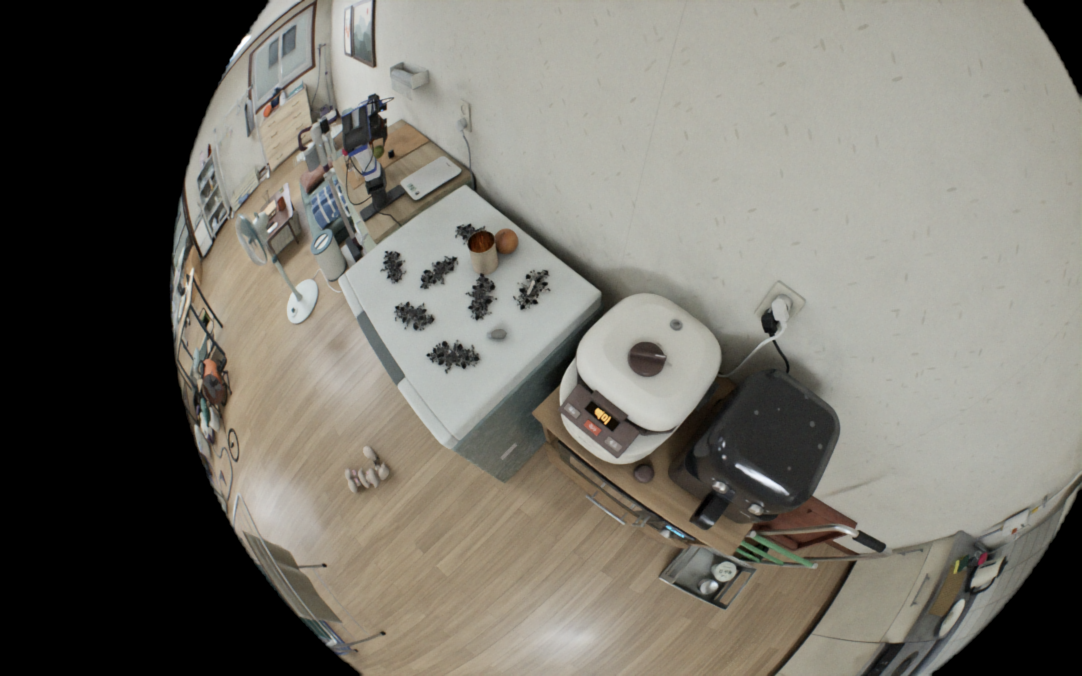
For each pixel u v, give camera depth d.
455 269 0.929
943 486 0.669
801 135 0.501
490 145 1.046
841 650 0.650
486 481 1.350
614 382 0.674
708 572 1.257
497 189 1.182
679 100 0.594
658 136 0.673
